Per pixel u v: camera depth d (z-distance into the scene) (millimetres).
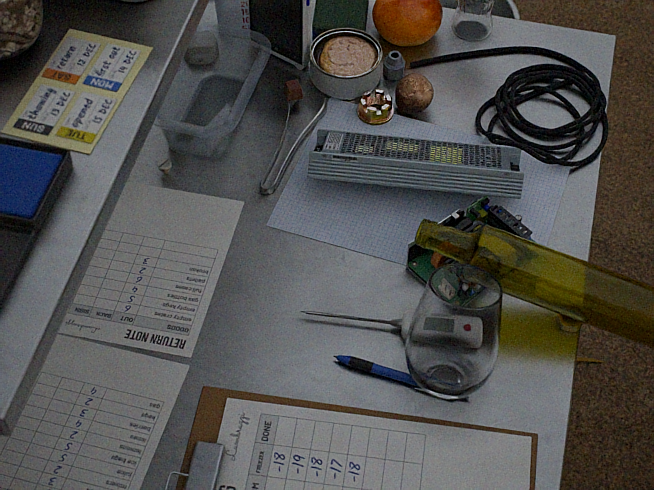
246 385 1174
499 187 1277
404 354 1200
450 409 1161
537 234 1299
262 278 1256
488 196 1332
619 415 2129
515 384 1180
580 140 1374
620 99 2628
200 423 1143
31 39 952
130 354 1193
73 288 846
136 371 1181
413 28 1444
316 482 1105
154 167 1351
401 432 1140
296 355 1197
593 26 2778
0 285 825
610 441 2096
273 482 1104
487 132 1370
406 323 1204
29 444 1128
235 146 1373
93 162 902
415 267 1260
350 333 1214
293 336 1211
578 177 1353
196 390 1169
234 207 1315
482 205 1286
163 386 1171
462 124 1402
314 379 1179
